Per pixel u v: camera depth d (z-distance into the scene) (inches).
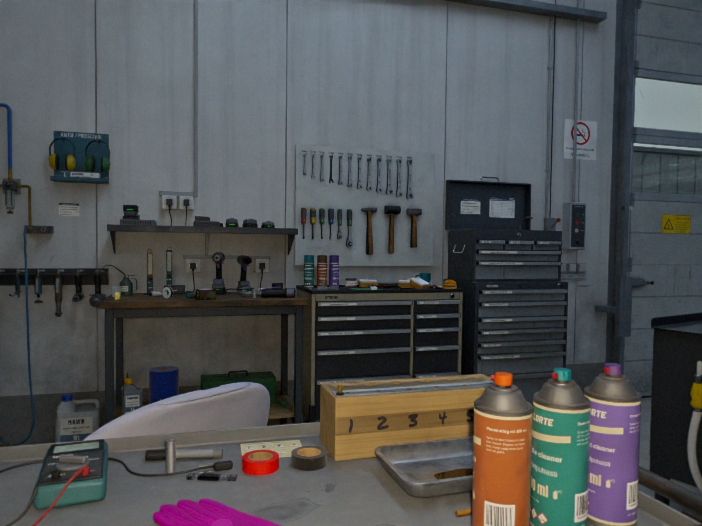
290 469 34.38
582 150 169.38
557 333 146.78
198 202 138.21
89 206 131.23
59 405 124.37
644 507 29.28
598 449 27.51
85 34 129.45
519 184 160.80
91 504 29.43
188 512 28.04
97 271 129.00
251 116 141.00
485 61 158.99
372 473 33.92
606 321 174.74
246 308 121.76
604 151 171.84
